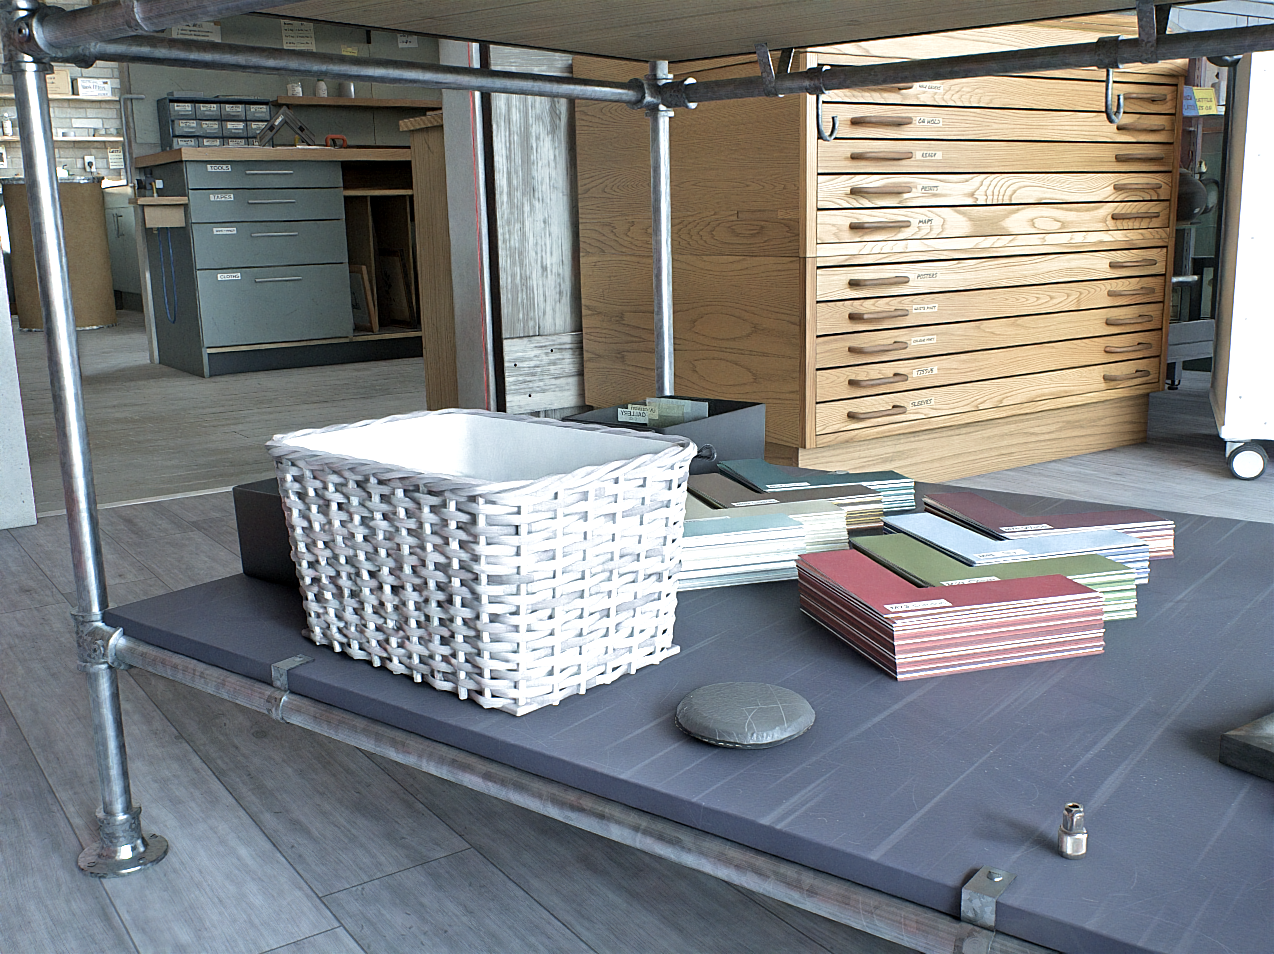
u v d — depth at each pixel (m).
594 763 0.822
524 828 1.287
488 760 0.876
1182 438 3.292
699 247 2.746
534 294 3.179
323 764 1.451
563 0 1.278
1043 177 2.822
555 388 3.252
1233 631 1.041
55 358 1.132
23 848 1.272
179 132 5.561
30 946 1.098
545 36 1.532
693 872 1.193
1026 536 1.212
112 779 1.219
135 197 5.326
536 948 1.076
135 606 1.186
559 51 1.660
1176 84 3.043
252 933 1.110
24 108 1.087
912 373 2.688
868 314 2.534
